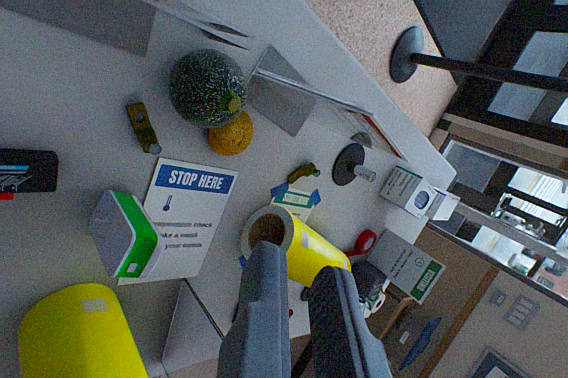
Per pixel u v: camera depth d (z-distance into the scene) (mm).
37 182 327
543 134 2309
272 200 618
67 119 340
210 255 576
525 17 2553
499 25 2609
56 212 374
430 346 2391
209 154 477
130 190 421
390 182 899
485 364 2157
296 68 511
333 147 670
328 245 675
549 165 2174
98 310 407
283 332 94
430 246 2540
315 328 125
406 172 878
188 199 486
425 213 1092
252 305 96
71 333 370
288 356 88
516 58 2526
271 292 104
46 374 337
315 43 513
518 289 2138
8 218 347
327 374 107
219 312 671
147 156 416
